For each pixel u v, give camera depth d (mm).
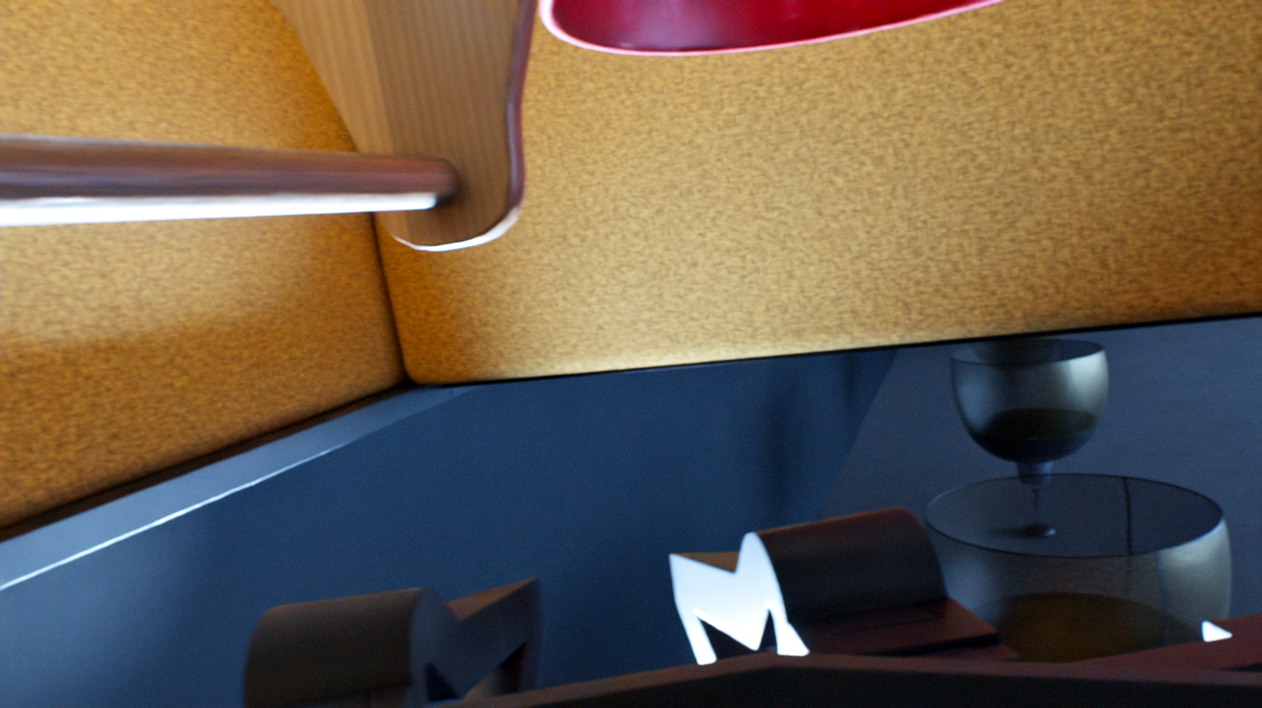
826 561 103
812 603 100
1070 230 929
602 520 2168
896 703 61
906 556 102
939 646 88
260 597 1173
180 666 1055
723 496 3100
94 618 962
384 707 94
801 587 101
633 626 2292
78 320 854
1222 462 4470
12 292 798
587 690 62
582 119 1100
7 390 790
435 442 1559
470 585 1624
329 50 293
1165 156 881
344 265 1206
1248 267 880
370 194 244
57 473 831
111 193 166
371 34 286
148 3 957
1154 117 876
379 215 300
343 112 296
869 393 6763
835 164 1000
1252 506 3884
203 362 986
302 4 292
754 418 3569
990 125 932
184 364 963
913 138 963
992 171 942
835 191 1007
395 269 1253
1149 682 61
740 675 61
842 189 1003
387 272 1260
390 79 288
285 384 1100
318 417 1143
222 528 1126
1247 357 6500
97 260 875
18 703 883
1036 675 61
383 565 1406
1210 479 4270
